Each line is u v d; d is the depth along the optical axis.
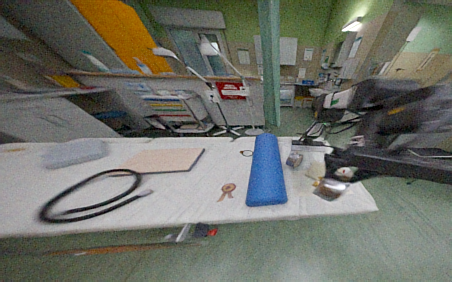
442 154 1.208
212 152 0.689
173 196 0.442
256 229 0.860
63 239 0.774
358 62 1.842
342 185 0.243
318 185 0.292
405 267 0.713
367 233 0.862
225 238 0.808
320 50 3.210
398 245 0.806
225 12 2.576
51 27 1.271
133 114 1.982
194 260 0.709
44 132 1.145
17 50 1.238
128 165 0.537
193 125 2.013
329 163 0.257
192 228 0.852
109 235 0.801
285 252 0.755
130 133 2.061
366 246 0.796
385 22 1.422
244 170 0.571
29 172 0.517
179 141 0.784
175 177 0.520
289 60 3.124
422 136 0.104
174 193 0.453
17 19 1.214
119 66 1.577
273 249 0.766
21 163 0.562
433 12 2.776
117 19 1.478
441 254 0.772
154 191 0.457
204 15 2.545
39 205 0.397
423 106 0.120
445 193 1.190
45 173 0.515
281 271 0.682
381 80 0.177
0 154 0.613
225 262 0.706
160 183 0.490
